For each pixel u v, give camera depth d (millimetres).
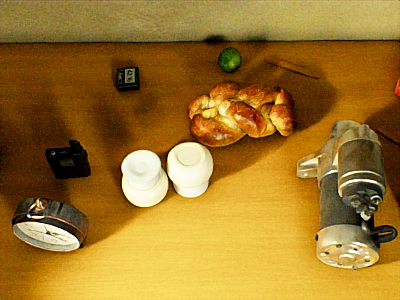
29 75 1017
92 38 1072
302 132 913
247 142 901
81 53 1056
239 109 854
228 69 981
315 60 1032
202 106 909
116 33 1059
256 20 1027
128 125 930
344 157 695
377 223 795
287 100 898
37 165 876
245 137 908
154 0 985
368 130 706
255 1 986
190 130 920
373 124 923
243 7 999
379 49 1050
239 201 824
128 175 755
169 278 743
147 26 1042
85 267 756
